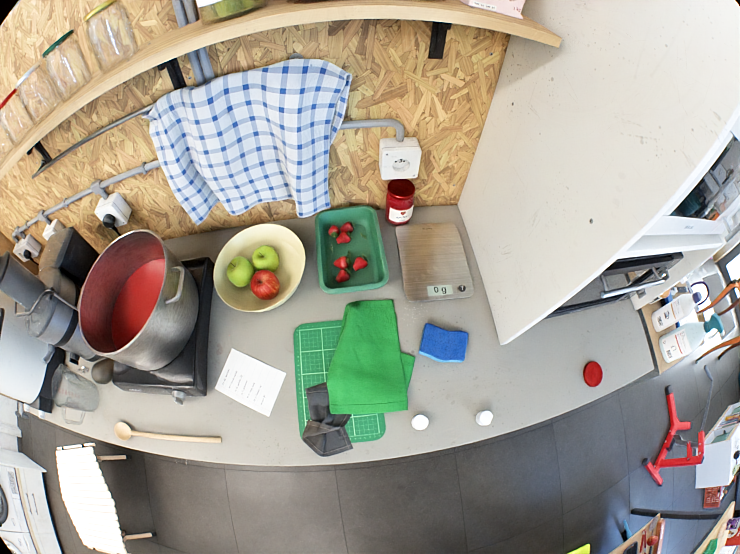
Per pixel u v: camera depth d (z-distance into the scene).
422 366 0.622
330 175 0.678
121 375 0.508
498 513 1.127
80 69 0.234
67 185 0.448
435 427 0.563
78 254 0.502
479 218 0.694
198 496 1.107
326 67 0.393
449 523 1.118
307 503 1.161
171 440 0.512
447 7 0.239
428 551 1.043
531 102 0.391
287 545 1.036
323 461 0.525
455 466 1.263
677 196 0.180
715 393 1.253
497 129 0.526
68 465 0.707
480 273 0.729
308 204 0.626
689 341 0.500
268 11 0.232
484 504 1.158
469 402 0.586
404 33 0.383
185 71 0.360
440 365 0.624
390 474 1.248
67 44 0.166
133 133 0.428
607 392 0.579
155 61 0.214
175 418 0.538
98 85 0.197
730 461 0.602
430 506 1.167
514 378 0.608
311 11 0.222
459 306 0.687
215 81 0.359
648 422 1.268
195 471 1.175
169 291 0.479
